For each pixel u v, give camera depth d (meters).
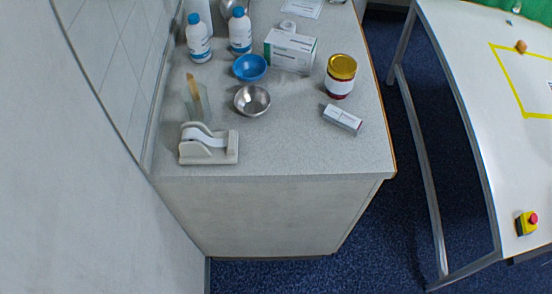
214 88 0.925
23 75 0.320
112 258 0.578
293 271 1.548
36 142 0.360
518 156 1.030
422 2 1.460
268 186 0.849
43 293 0.330
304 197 0.914
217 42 1.017
